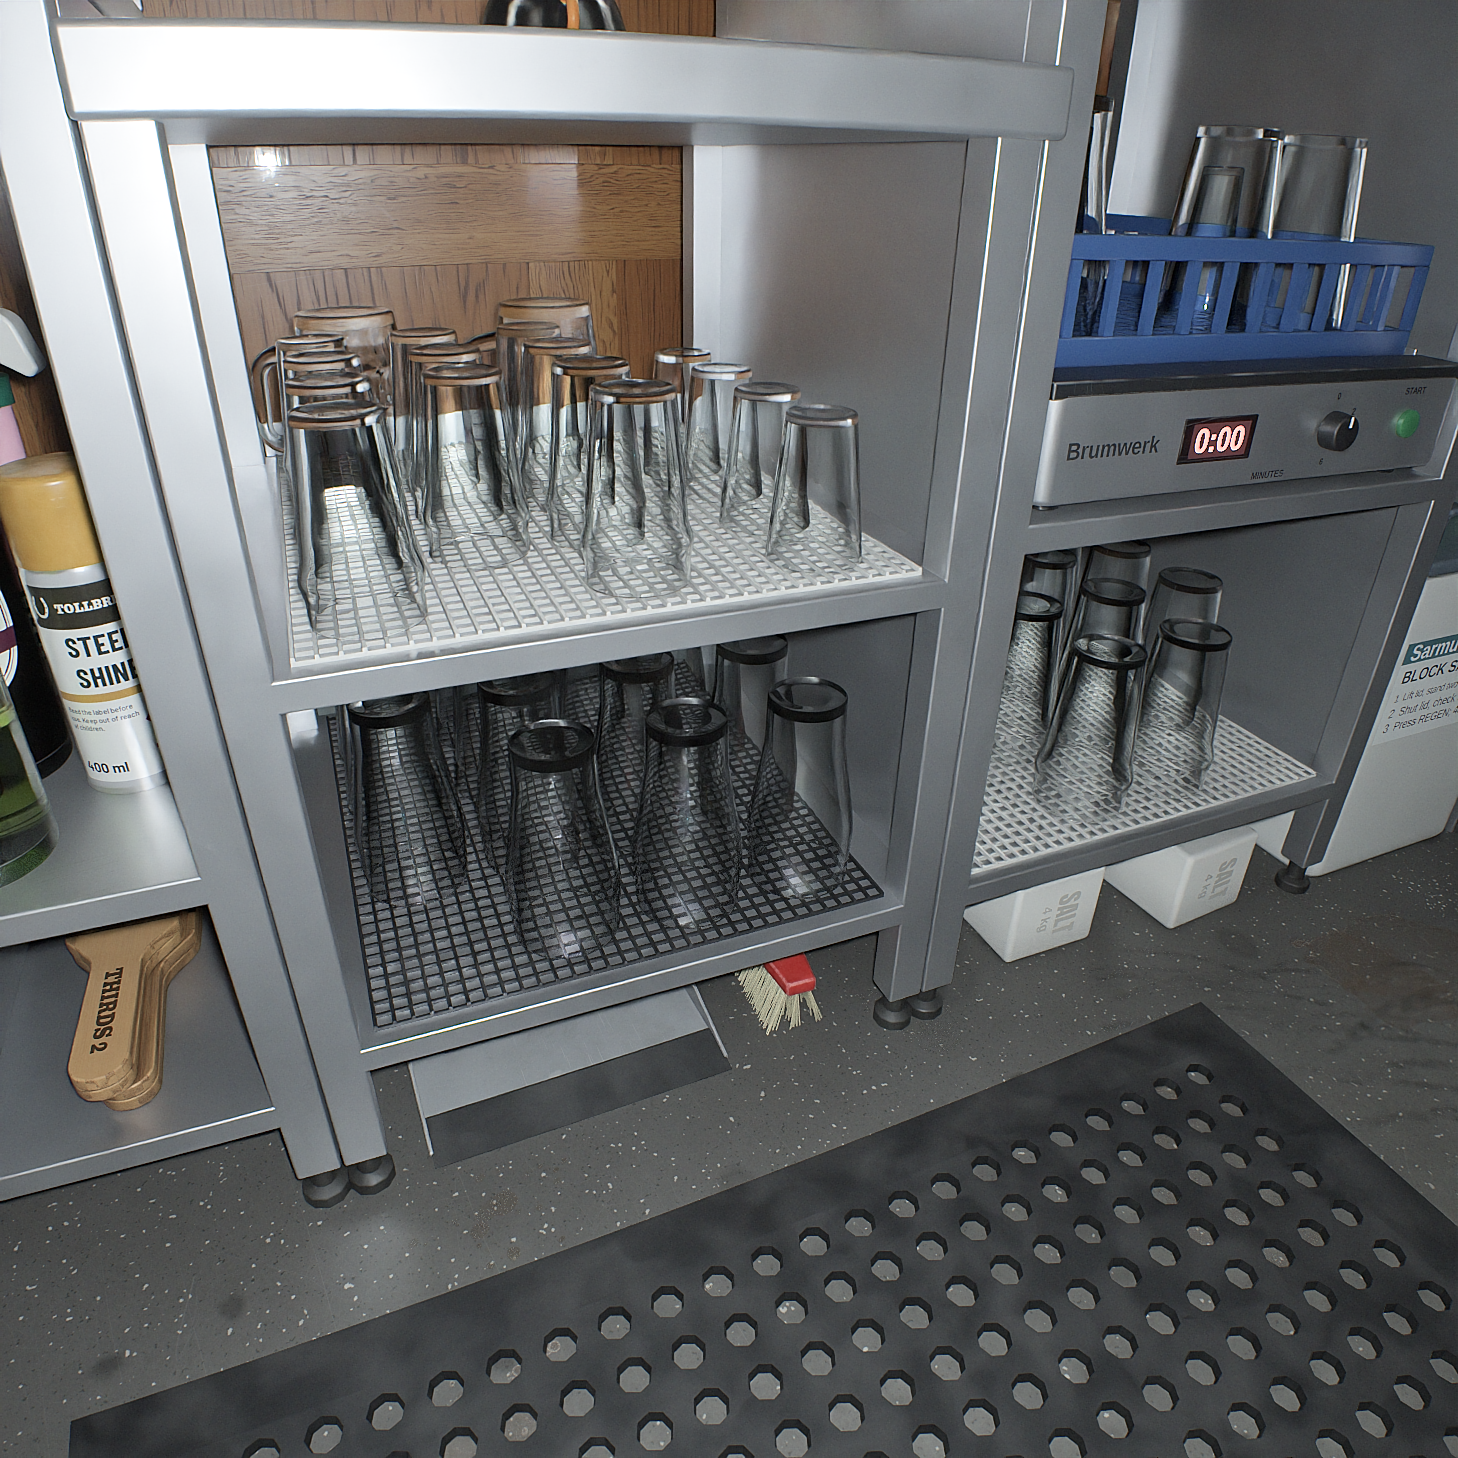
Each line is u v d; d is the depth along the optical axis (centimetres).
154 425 43.9
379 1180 71.1
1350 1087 80.6
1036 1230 68.7
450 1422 57.1
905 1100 79.5
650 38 42.5
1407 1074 81.7
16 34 35.7
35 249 39.1
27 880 54.2
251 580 48.9
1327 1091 80.3
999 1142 75.1
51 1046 68.1
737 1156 74.8
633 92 43.3
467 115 41.4
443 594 62.0
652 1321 62.9
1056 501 66.5
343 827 85.8
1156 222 100.0
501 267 108.4
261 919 57.6
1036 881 84.0
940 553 65.3
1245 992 90.3
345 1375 59.4
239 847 55.0
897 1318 63.2
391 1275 65.9
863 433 76.9
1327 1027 86.5
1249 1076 81.0
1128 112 103.8
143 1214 69.0
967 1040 85.1
